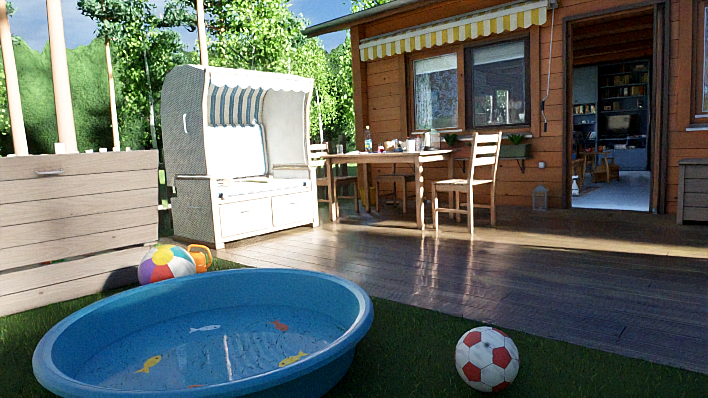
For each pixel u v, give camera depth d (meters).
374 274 2.843
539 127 5.026
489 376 1.357
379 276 2.792
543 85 4.952
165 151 4.198
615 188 6.555
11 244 2.310
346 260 3.228
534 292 2.348
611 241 3.354
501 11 4.953
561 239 3.511
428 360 1.662
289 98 4.640
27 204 2.315
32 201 2.330
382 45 6.125
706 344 1.652
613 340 1.744
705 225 3.714
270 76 4.024
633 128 9.397
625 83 9.401
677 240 3.265
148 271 2.385
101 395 1.168
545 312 2.074
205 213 3.833
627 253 2.994
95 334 1.845
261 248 3.765
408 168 6.336
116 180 2.635
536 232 3.819
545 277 2.590
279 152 4.865
